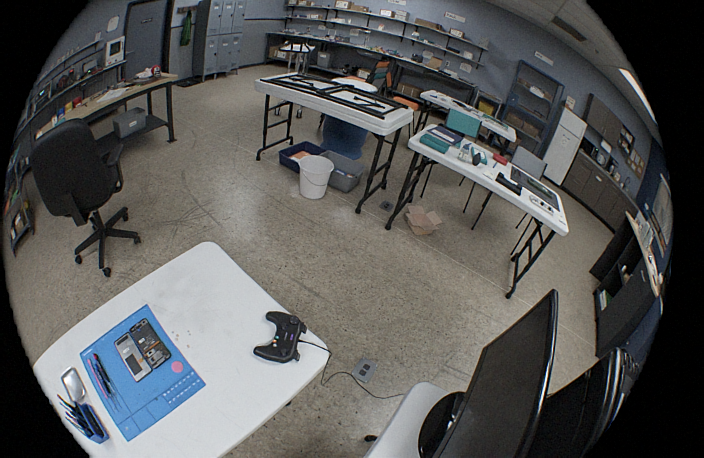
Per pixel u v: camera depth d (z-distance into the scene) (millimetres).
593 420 178
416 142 1685
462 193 2855
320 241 1962
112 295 1275
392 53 4534
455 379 1330
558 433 272
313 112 3802
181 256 895
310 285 1676
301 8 5350
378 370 1337
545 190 1624
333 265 1823
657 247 1720
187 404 545
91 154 881
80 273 1279
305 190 2252
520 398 367
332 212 2216
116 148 1216
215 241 1782
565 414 300
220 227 1884
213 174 2328
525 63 3448
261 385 644
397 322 1579
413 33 4353
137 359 581
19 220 995
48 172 723
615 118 2580
